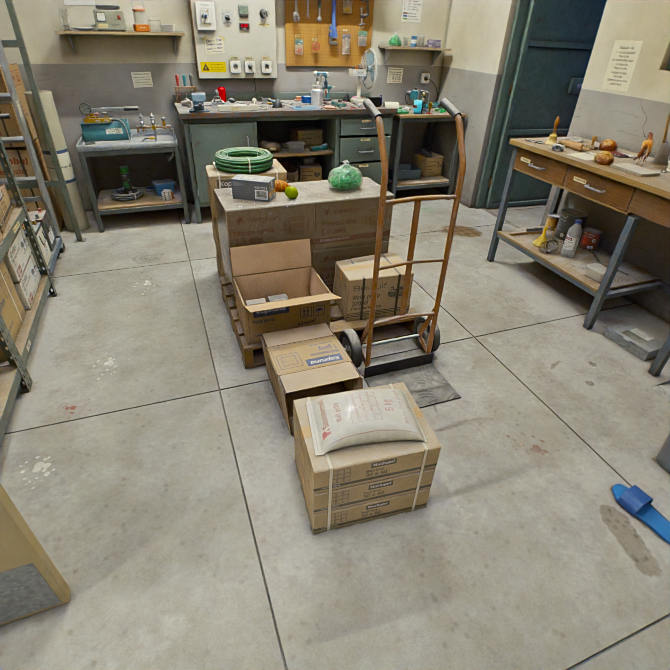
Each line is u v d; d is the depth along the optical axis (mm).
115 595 1311
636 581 1392
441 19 4067
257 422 1910
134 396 2015
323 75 3610
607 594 1357
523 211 4297
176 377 2132
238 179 2212
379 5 3828
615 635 1261
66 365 2177
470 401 2062
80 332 2409
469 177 4232
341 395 1488
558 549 1476
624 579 1397
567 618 1298
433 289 2937
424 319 2278
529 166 2785
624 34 2615
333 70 3995
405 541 1486
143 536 1468
